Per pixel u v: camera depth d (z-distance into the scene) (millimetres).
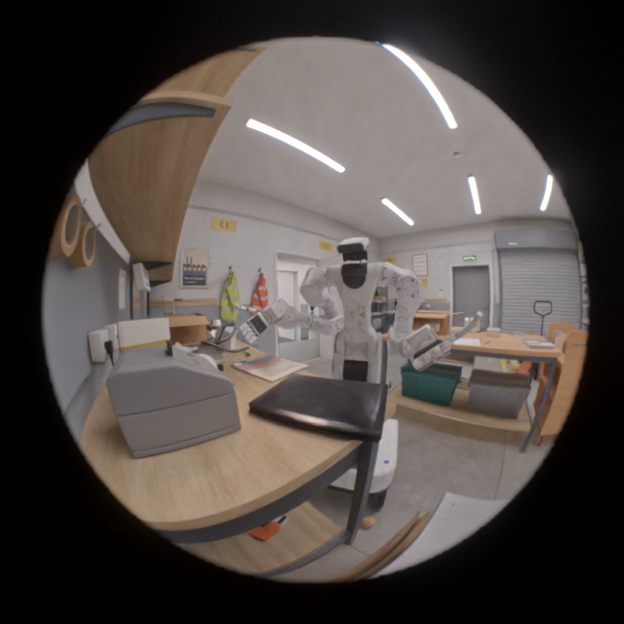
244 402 498
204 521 135
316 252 3902
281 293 6294
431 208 3242
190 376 297
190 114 145
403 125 1374
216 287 2609
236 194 2689
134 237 581
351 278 791
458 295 4180
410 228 4479
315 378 622
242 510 178
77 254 189
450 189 2434
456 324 4241
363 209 3649
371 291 776
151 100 82
